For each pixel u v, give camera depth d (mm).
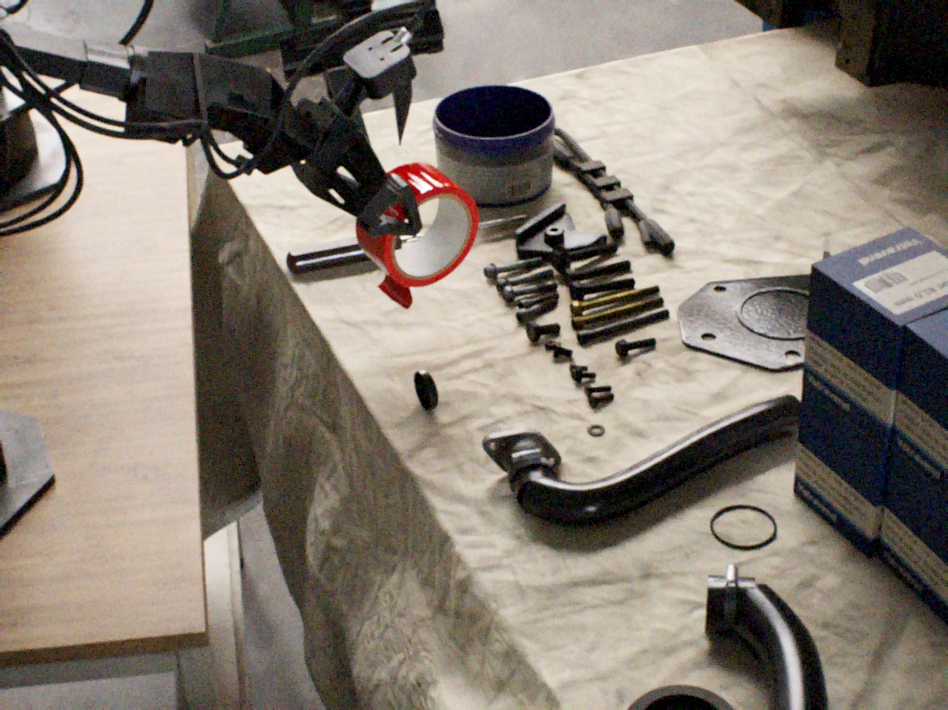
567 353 1769
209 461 2246
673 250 1926
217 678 2336
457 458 1652
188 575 1525
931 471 1420
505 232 1964
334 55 1725
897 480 1467
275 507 2028
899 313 1412
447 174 2010
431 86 4000
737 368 1752
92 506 1601
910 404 1422
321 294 1875
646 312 1833
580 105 2196
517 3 4341
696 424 1682
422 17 1575
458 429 1687
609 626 1470
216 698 1509
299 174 1614
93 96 2245
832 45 2315
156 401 1726
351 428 1771
